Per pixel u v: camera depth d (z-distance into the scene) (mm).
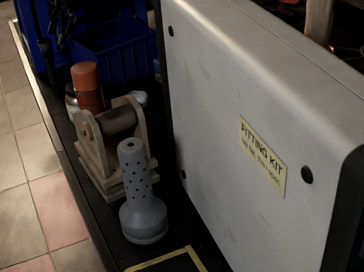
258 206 569
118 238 856
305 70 466
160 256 814
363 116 393
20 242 1888
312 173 417
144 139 912
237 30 557
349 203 364
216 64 574
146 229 814
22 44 1635
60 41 1257
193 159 803
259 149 518
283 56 494
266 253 585
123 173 770
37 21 1347
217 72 579
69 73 1412
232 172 628
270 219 543
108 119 865
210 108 643
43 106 1265
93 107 1035
